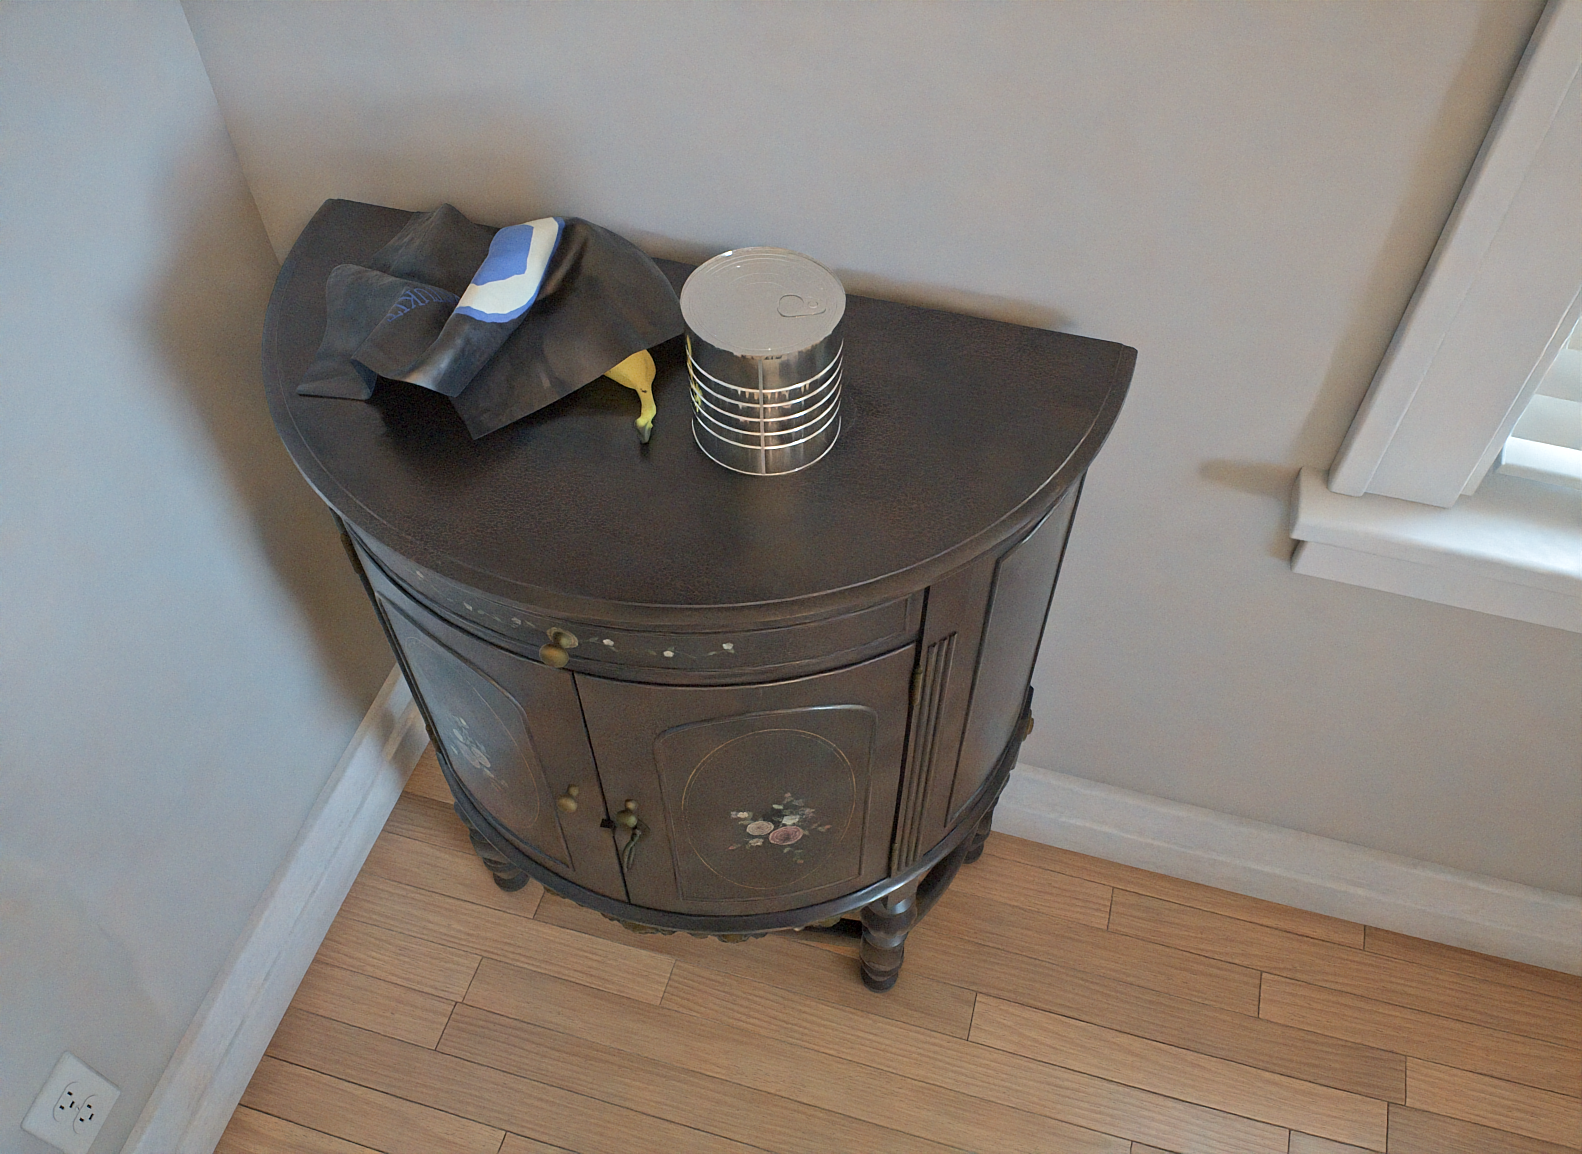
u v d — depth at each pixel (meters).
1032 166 0.882
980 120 0.866
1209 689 1.279
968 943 1.490
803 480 0.850
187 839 1.226
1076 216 0.903
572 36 0.901
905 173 0.913
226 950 1.336
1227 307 0.927
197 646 1.176
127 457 1.030
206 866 1.267
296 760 1.391
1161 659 1.263
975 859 1.536
